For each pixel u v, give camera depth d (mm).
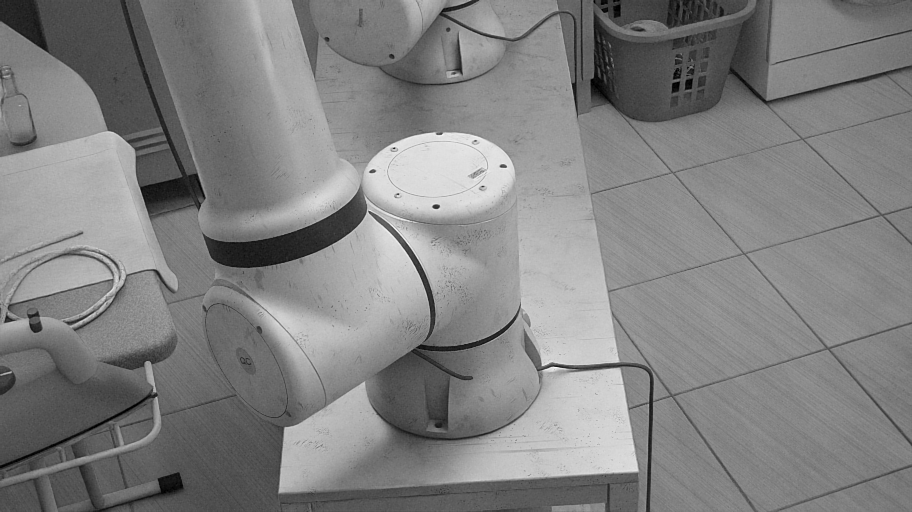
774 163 3433
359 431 1659
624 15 3944
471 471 1600
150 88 1435
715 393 2836
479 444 1632
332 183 1413
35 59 2191
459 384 1615
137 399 1595
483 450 1625
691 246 3203
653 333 2985
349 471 1610
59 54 3073
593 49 3527
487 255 1536
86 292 1740
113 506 2688
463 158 1562
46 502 2185
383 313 1463
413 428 1643
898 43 3658
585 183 2014
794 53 3559
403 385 1631
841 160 3428
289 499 1595
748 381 2857
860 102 3620
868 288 3058
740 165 3434
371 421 1670
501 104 2186
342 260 1418
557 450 1618
